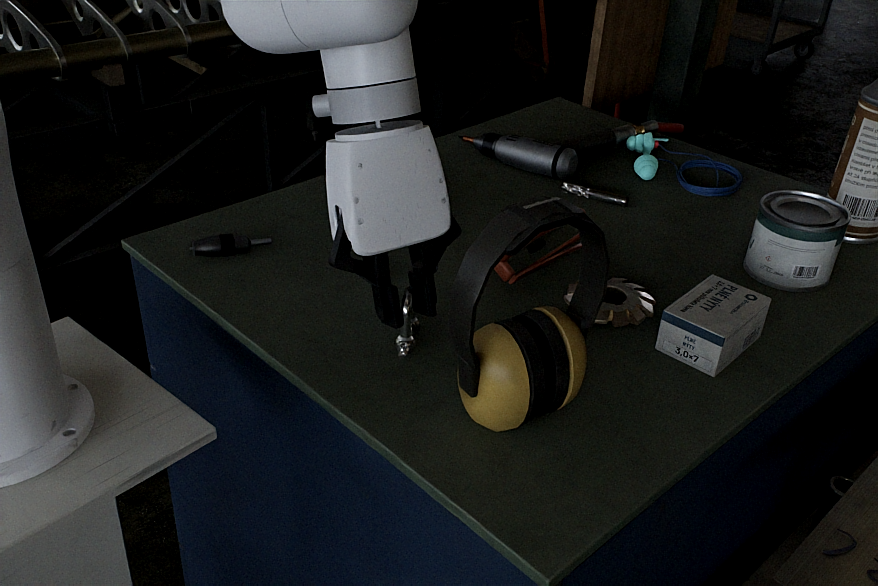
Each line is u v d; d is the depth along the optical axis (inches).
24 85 158.66
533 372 26.27
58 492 24.64
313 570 35.00
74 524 27.52
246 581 41.26
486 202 41.77
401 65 27.75
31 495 24.53
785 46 178.68
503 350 26.02
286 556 36.59
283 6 24.25
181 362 37.64
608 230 39.86
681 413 29.22
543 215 24.34
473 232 39.20
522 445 27.54
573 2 130.78
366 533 30.43
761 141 152.11
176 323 36.47
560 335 26.90
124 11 91.91
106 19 83.46
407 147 28.85
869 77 181.47
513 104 163.34
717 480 29.81
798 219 35.04
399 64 27.67
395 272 36.01
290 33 24.79
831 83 178.03
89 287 105.32
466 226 39.65
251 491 36.97
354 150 28.06
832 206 36.11
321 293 34.44
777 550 34.82
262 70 172.63
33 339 24.22
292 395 30.93
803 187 44.41
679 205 42.27
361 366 30.60
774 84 176.88
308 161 106.69
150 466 25.63
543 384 26.64
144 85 119.55
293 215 39.82
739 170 45.92
